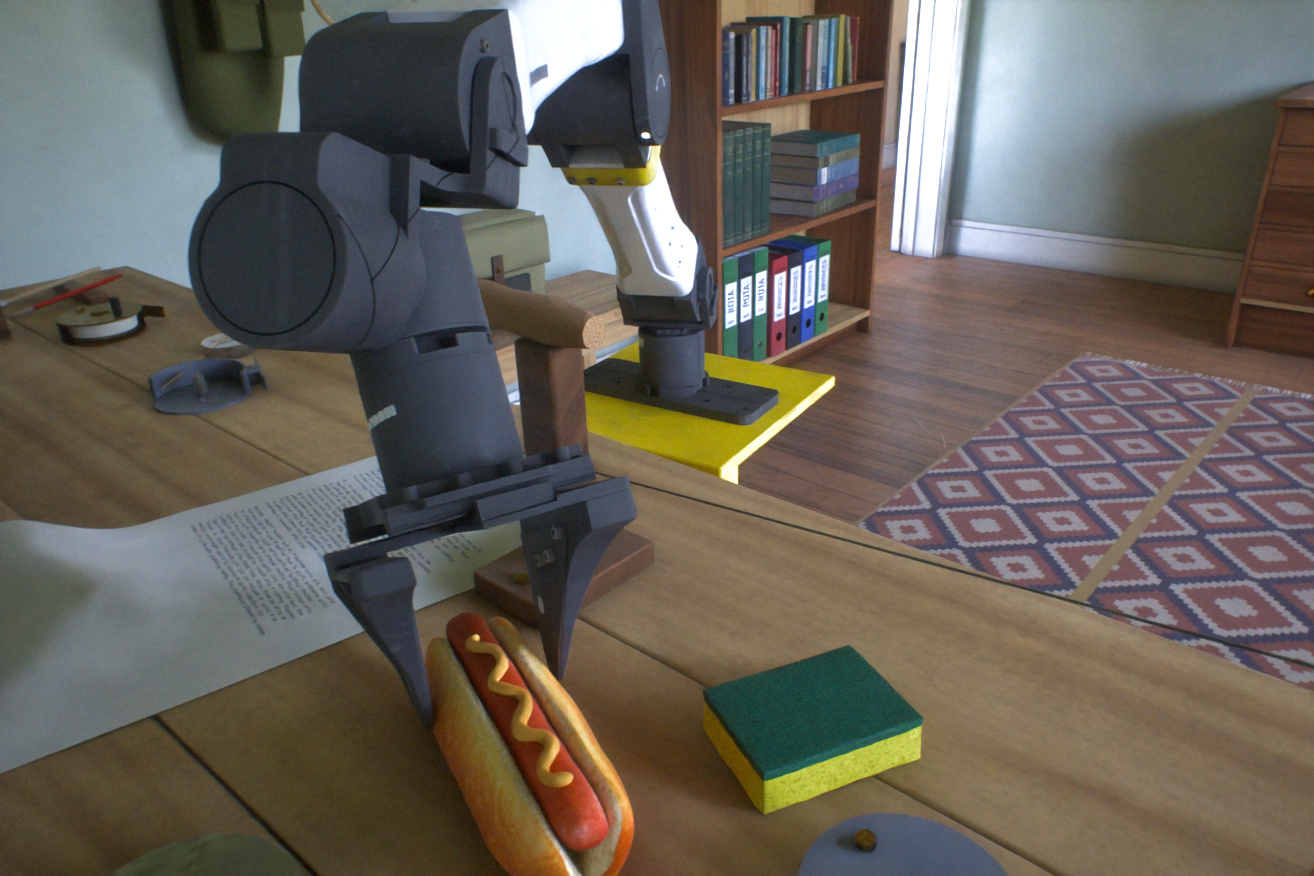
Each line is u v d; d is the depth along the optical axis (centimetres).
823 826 39.5
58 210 177.4
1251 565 209.4
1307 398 289.4
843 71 309.1
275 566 58.9
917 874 35.0
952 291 401.7
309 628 52.9
